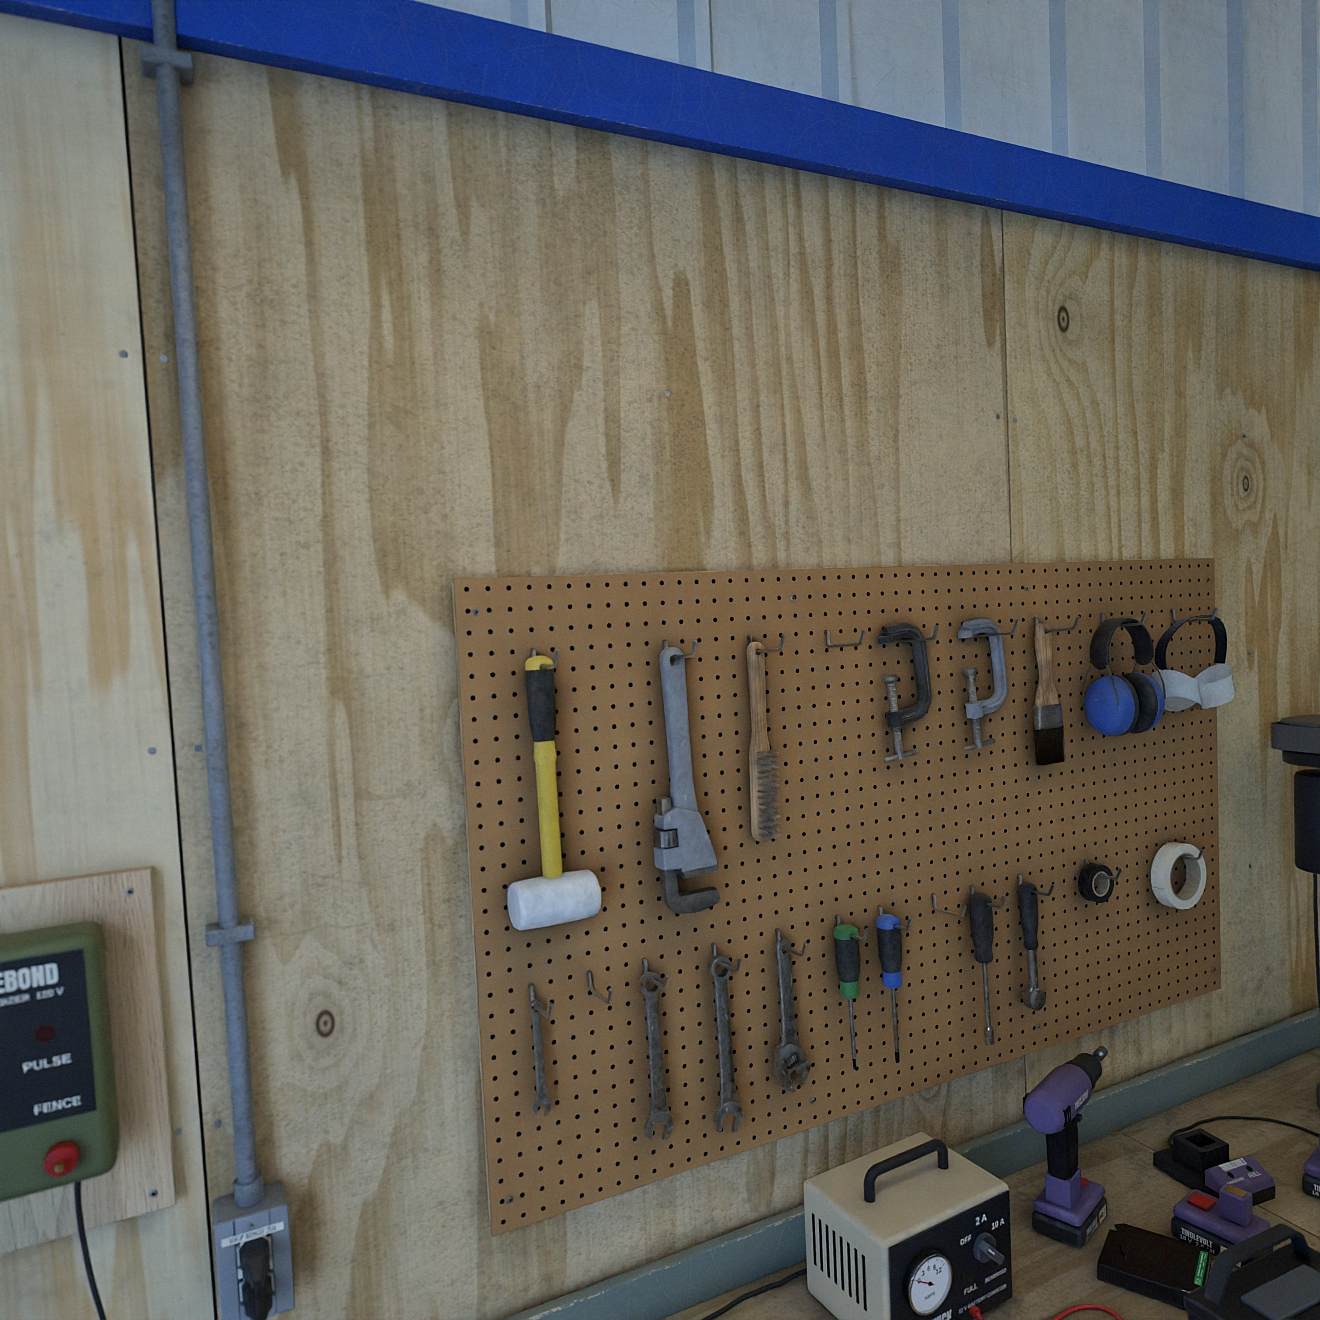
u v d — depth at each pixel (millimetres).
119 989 983
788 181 1340
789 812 1329
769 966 1321
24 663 955
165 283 1001
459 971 1161
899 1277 1156
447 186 1129
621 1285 1236
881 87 1407
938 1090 1511
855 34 1383
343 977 1101
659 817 1206
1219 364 1770
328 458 1078
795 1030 1318
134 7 960
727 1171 1340
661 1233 1296
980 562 1520
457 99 1125
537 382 1185
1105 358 1635
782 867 1326
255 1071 1061
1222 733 1804
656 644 1230
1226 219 1728
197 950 1032
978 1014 1498
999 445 1531
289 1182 1081
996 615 1492
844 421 1394
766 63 1318
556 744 1173
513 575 1178
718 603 1269
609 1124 1219
